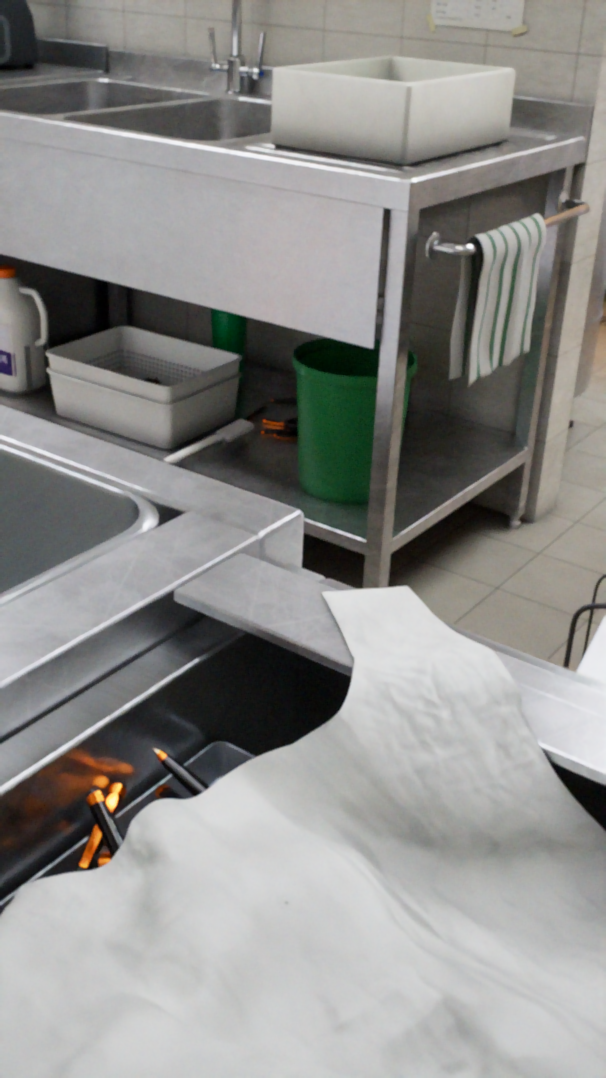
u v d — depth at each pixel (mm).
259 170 1965
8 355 2684
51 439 855
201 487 791
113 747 616
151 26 2831
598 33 2223
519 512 2642
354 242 1913
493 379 2624
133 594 661
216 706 688
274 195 1973
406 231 1867
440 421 2695
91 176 2203
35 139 2246
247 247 2046
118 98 2838
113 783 622
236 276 2083
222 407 2589
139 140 2095
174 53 2819
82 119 2318
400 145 1931
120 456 832
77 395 2560
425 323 2676
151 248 2179
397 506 2283
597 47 2233
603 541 2626
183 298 2176
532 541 2612
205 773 687
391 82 1901
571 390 2636
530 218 2045
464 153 2104
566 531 2663
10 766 569
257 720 733
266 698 734
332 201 1909
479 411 2675
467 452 2538
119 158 2138
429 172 1882
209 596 663
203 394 2508
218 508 764
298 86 2000
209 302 2143
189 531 733
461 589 2407
